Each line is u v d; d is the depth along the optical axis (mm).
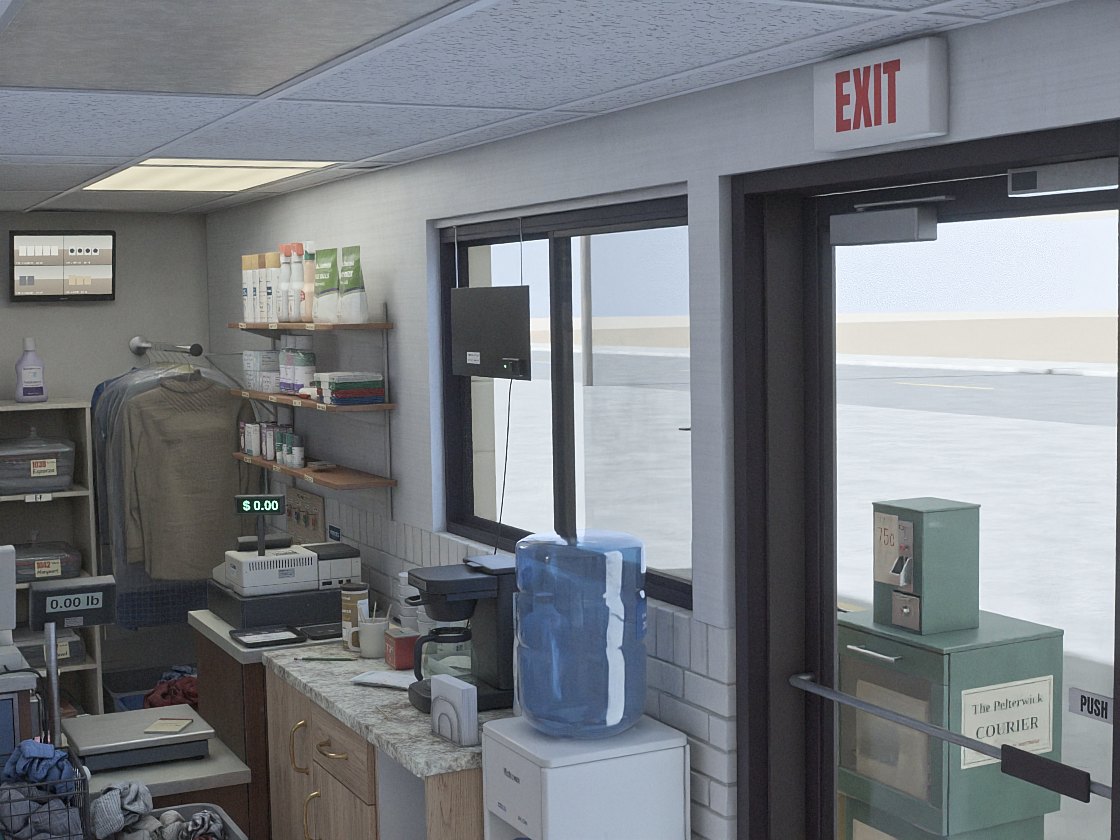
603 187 3412
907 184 2757
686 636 3195
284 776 4160
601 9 2187
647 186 3248
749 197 2970
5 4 2034
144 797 3997
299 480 5566
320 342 5267
